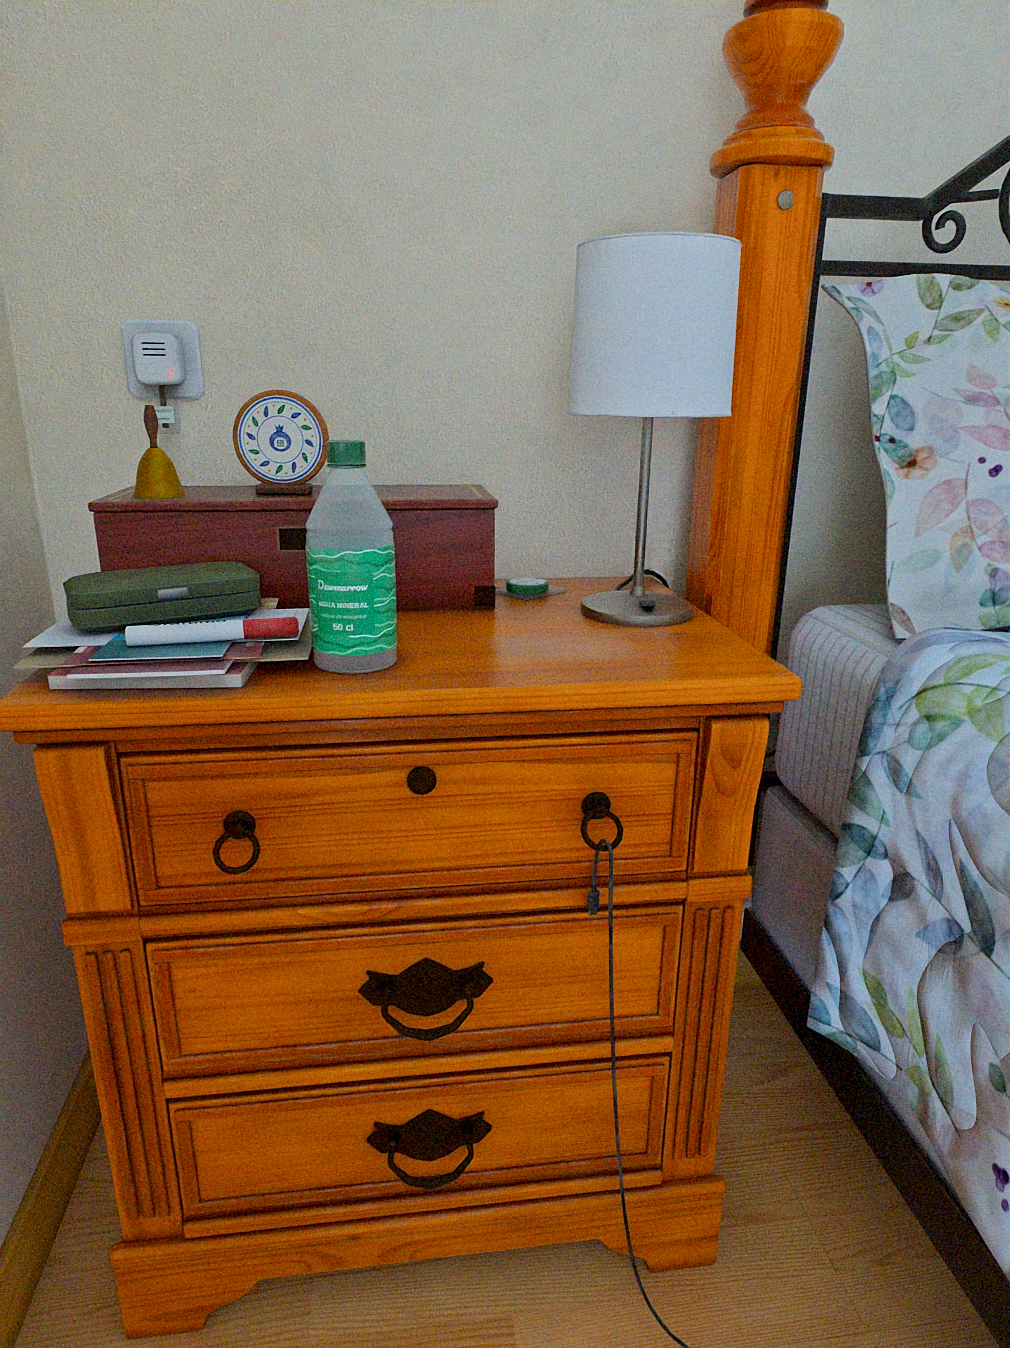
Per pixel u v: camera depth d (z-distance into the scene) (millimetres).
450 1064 809
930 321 930
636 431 1089
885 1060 768
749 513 971
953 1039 673
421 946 770
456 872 746
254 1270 855
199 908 733
